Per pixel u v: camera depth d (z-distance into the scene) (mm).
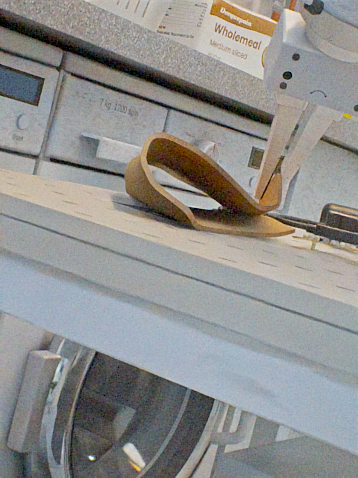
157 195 745
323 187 1758
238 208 889
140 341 575
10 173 854
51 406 1241
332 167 1767
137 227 630
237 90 1381
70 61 1168
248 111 1541
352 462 1138
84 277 587
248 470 1014
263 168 887
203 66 1301
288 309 520
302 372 523
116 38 1148
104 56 1238
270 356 533
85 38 1105
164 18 1561
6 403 1228
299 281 551
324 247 1023
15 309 624
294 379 525
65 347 1247
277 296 521
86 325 595
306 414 520
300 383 523
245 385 539
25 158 1149
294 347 515
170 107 1371
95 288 594
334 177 1783
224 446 1702
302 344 513
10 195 619
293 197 1677
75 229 591
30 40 1108
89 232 586
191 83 1297
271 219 916
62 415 1249
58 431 1251
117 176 1300
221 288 540
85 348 1253
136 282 567
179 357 561
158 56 1219
